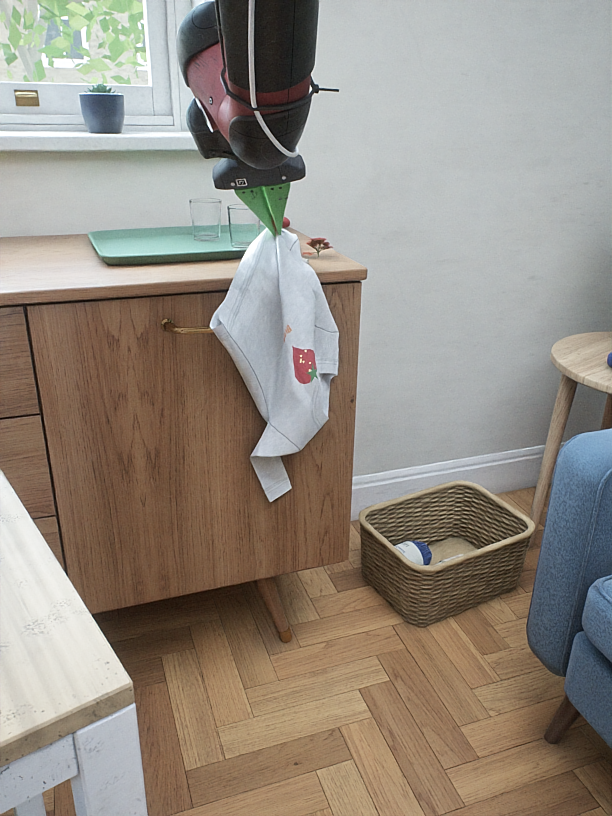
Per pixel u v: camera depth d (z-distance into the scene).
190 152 1.391
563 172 1.698
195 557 1.239
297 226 1.525
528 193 1.688
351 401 1.221
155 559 1.212
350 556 1.739
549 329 1.874
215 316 1.028
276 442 1.134
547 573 1.103
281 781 1.166
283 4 0.552
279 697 1.328
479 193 1.644
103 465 1.110
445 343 1.778
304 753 1.216
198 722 1.272
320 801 1.134
